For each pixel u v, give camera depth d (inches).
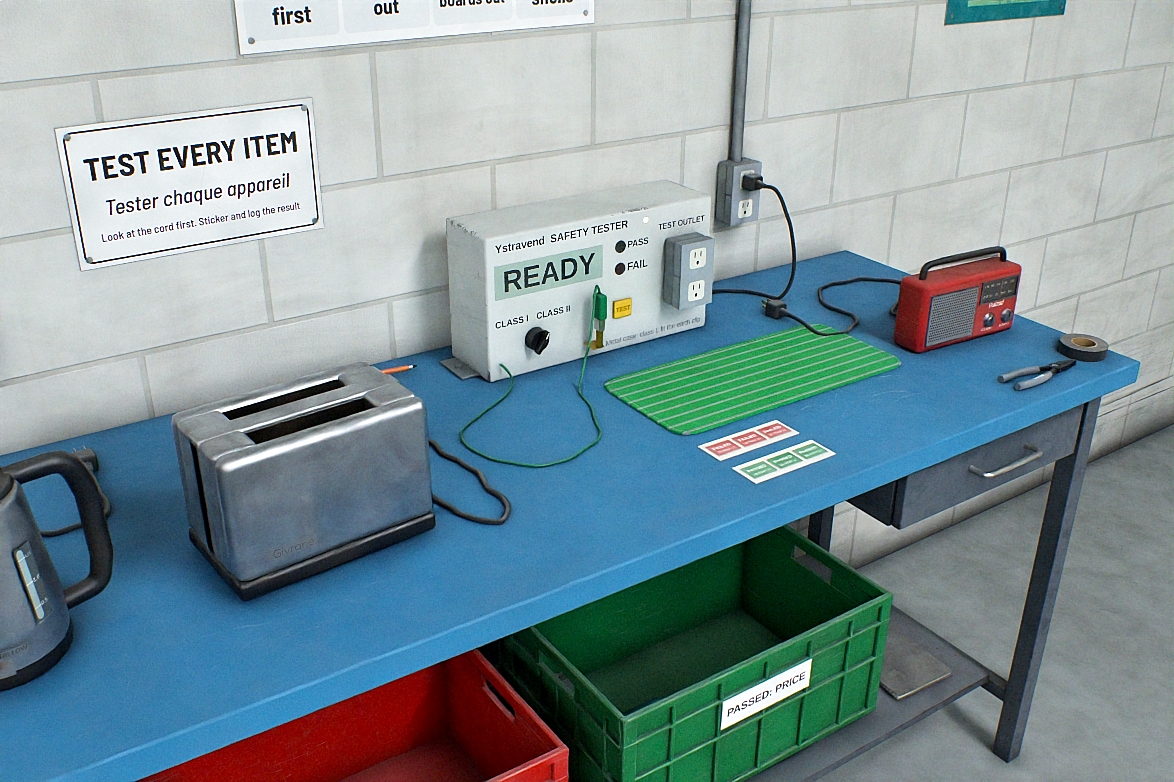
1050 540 80.99
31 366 61.43
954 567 114.61
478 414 66.76
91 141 58.93
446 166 71.52
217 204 64.02
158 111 60.39
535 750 69.21
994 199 105.02
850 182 93.07
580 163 77.22
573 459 61.93
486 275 67.57
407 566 52.55
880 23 88.44
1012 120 102.31
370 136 67.87
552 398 68.78
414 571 52.19
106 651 46.63
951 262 74.92
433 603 49.98
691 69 79.63
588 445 63.07
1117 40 107.14
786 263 92.25
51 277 60.35
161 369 65.75
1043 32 100.31
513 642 79.24
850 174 92.73
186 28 59.64
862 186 94.07
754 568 92.63
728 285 86.90
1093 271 119.51
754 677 74.54
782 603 90.57
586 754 73.55
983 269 76.10
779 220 90.01
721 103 82.30
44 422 62.94
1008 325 78.76
